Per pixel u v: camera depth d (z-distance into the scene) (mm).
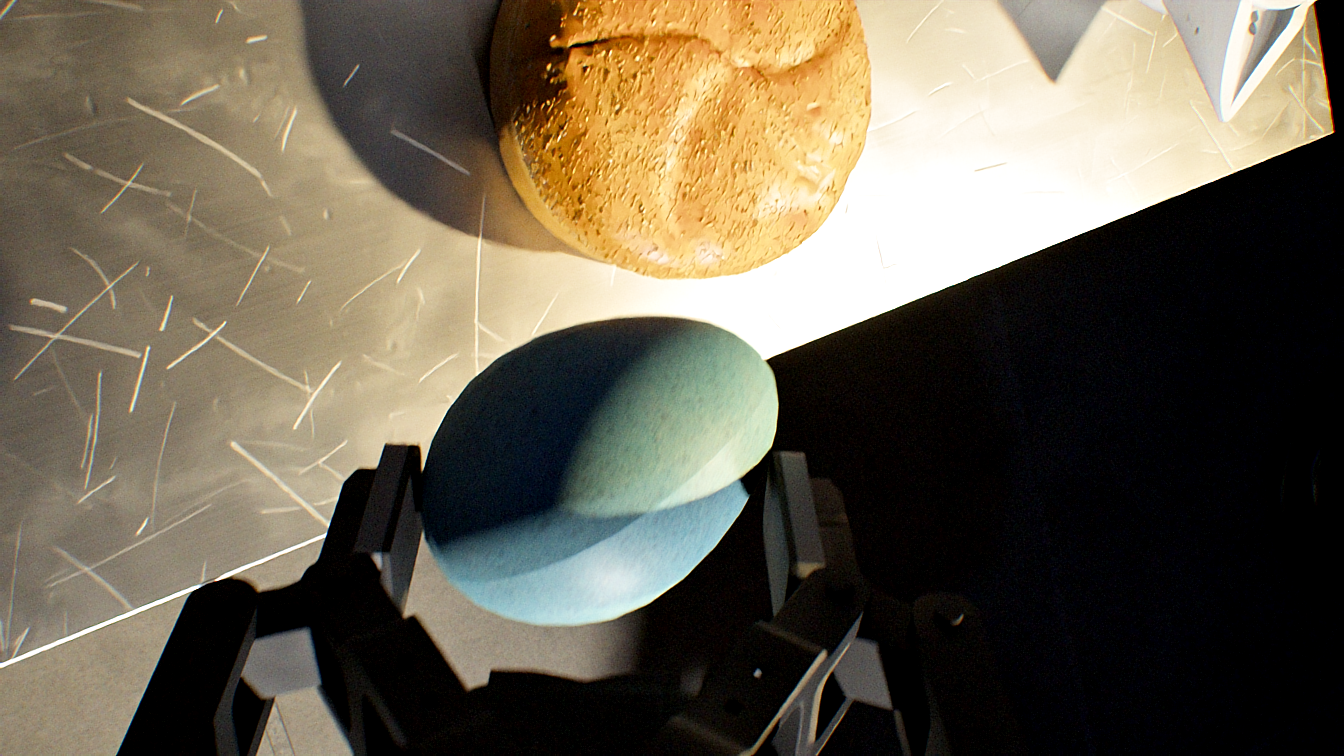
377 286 355
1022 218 466
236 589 221
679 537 247
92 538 324
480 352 370
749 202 352
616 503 239
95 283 321
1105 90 481
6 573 315
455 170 363
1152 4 462
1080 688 1712
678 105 339
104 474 325
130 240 324
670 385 246
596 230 345
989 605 1625
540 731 198
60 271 317
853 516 1516
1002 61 457
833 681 231
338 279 350
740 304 411
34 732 1110
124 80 321
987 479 1612
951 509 1587
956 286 1569
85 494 323
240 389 339
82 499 323
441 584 1277
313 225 346
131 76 322
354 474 258
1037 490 1655
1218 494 1817
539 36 333
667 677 210
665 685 208
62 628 322
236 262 337
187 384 333
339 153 348
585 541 239
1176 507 1778
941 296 1559
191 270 332
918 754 221
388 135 354
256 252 339
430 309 362
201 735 194
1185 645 1803
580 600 247
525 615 253
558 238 380
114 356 324
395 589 239
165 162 327
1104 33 479
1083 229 480
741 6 346
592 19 331
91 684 1130
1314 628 1939
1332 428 1896
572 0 331
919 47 439
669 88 337
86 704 1129
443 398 366
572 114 332
